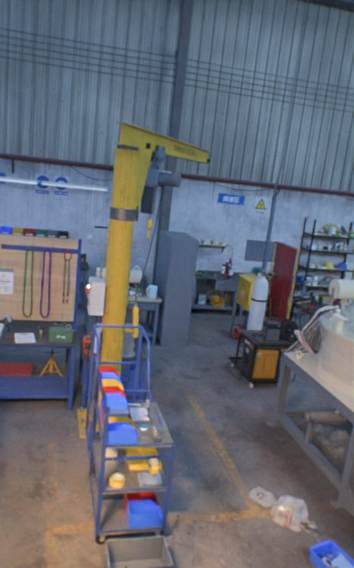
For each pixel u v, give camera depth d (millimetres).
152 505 3921
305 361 5537
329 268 10960
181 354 7860
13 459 4667
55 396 5655
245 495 4515
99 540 3716
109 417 3742
